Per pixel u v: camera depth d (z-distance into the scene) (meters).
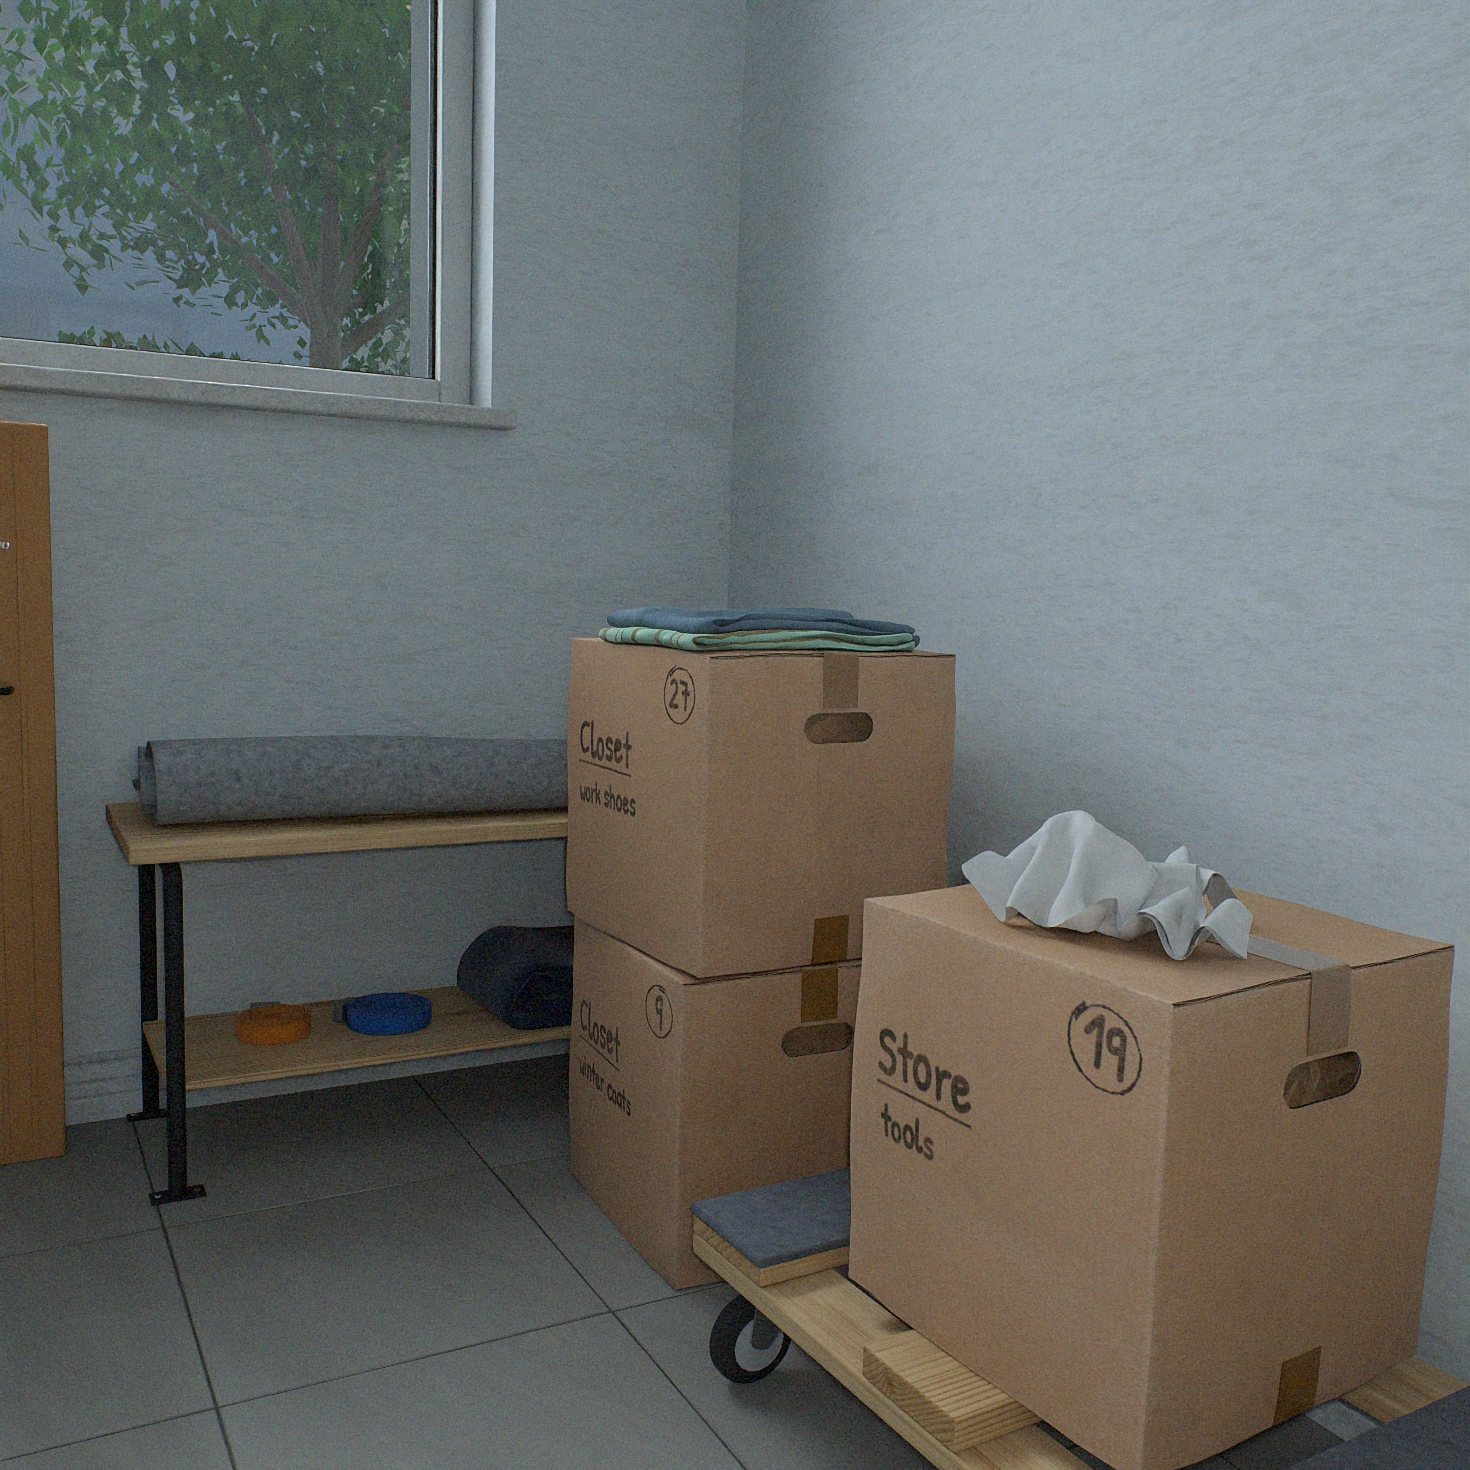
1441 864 1.228
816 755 1.546
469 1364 1.395
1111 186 1.555
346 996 2.133
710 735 1.474
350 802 1.823
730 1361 1.352
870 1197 1.223
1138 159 1.519
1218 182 1.423
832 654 1.543
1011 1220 1.073
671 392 2.275
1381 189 1.261
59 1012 1.823
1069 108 1.610
